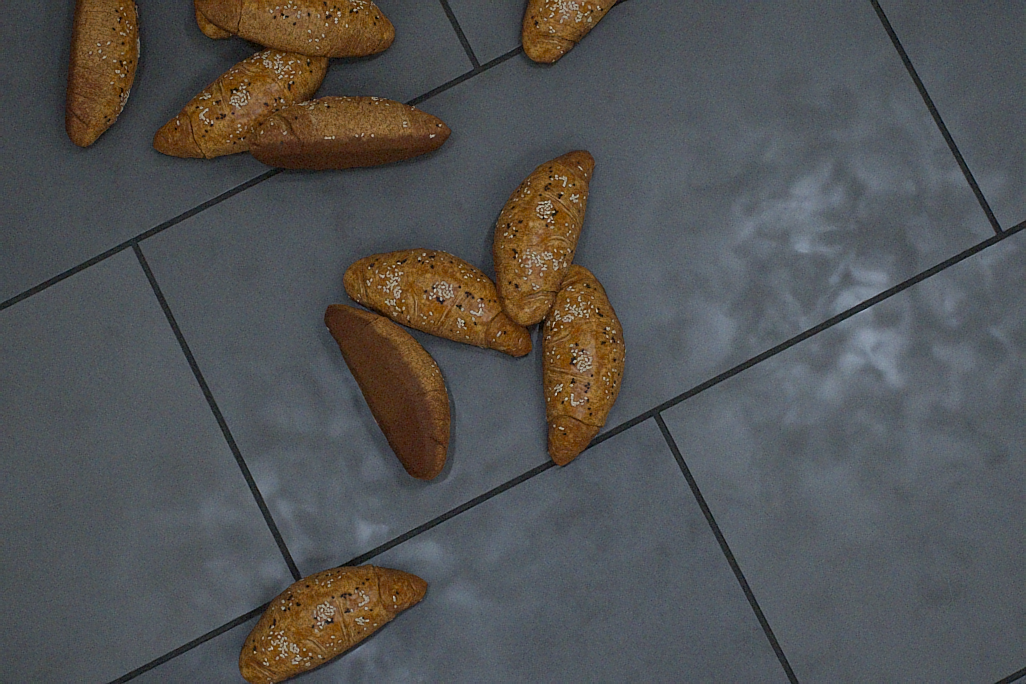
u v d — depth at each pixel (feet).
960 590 5.919
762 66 6.110
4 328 6.054
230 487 5.988
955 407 5.981
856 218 6.051
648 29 6.129
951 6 6.122
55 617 5.952
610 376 5.872
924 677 5.891
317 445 5.998
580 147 6.090
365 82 6.124
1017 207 6.047
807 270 6.036
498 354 6.021
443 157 6.093
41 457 6.008
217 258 6.068
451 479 5.980
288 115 5.901
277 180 6.093
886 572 5.928
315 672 5.921
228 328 6.043
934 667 5.894
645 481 5.971
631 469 5.975
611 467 5.977
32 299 6.063
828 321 6.025
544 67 6.120
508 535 5.959
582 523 5.959
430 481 5.981
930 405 5.983
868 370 5.998
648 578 5.937
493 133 6.099
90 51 5.935
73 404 6.024
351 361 5.901
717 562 5.940
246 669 5.848
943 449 5.967
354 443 5.997
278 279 6.058
